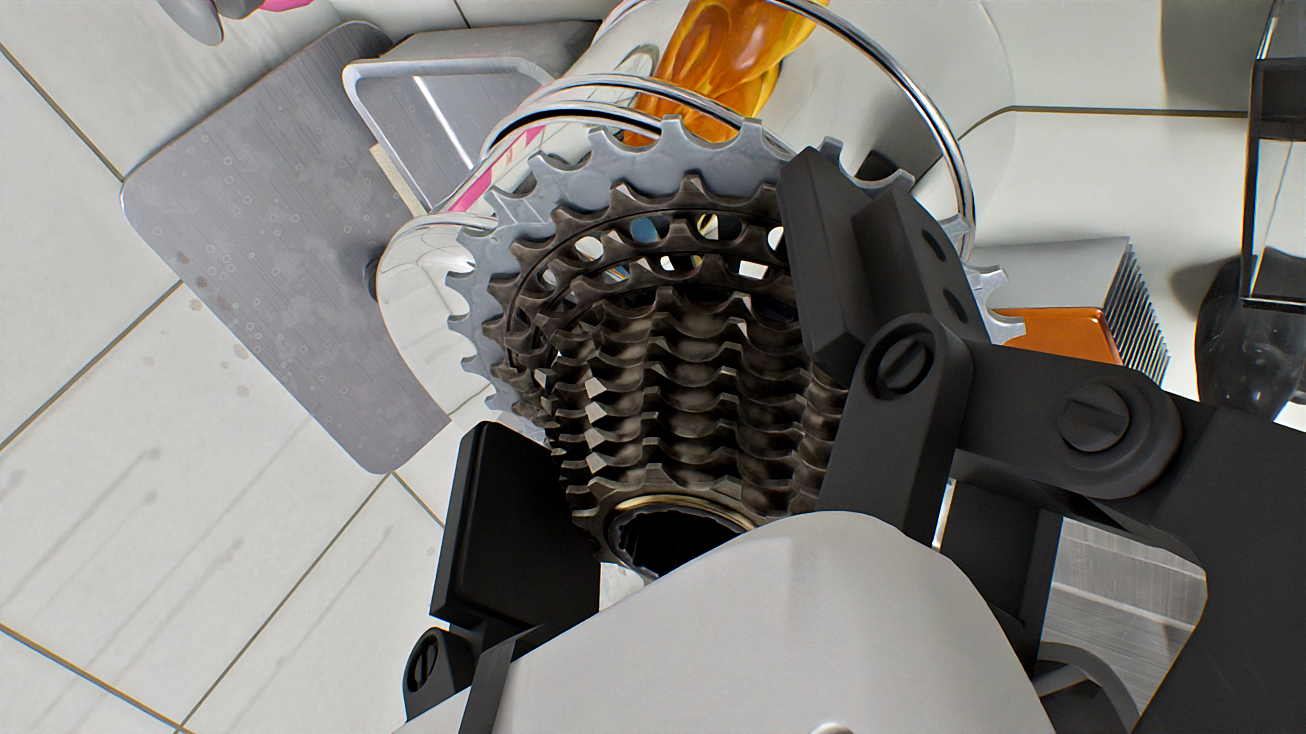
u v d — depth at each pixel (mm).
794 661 69
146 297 480
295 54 522
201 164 480
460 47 447
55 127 433
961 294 118
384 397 603
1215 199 316
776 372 146
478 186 252
